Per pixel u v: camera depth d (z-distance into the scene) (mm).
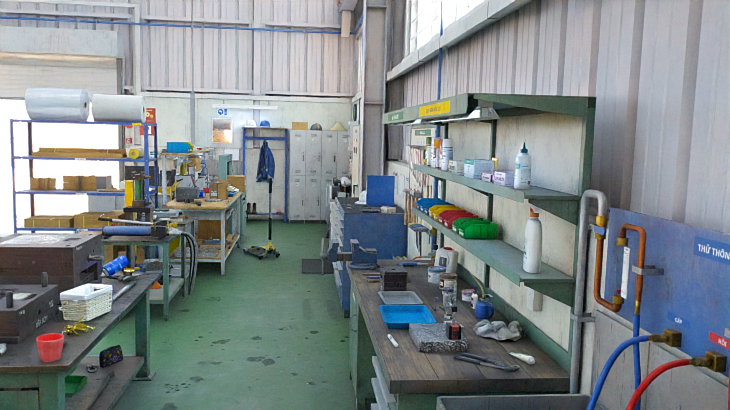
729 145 1790
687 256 1685
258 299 6528
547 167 2601
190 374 4469
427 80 6046
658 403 1784
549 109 2191
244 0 12199
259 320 5796
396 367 2370
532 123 2776
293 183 12048
